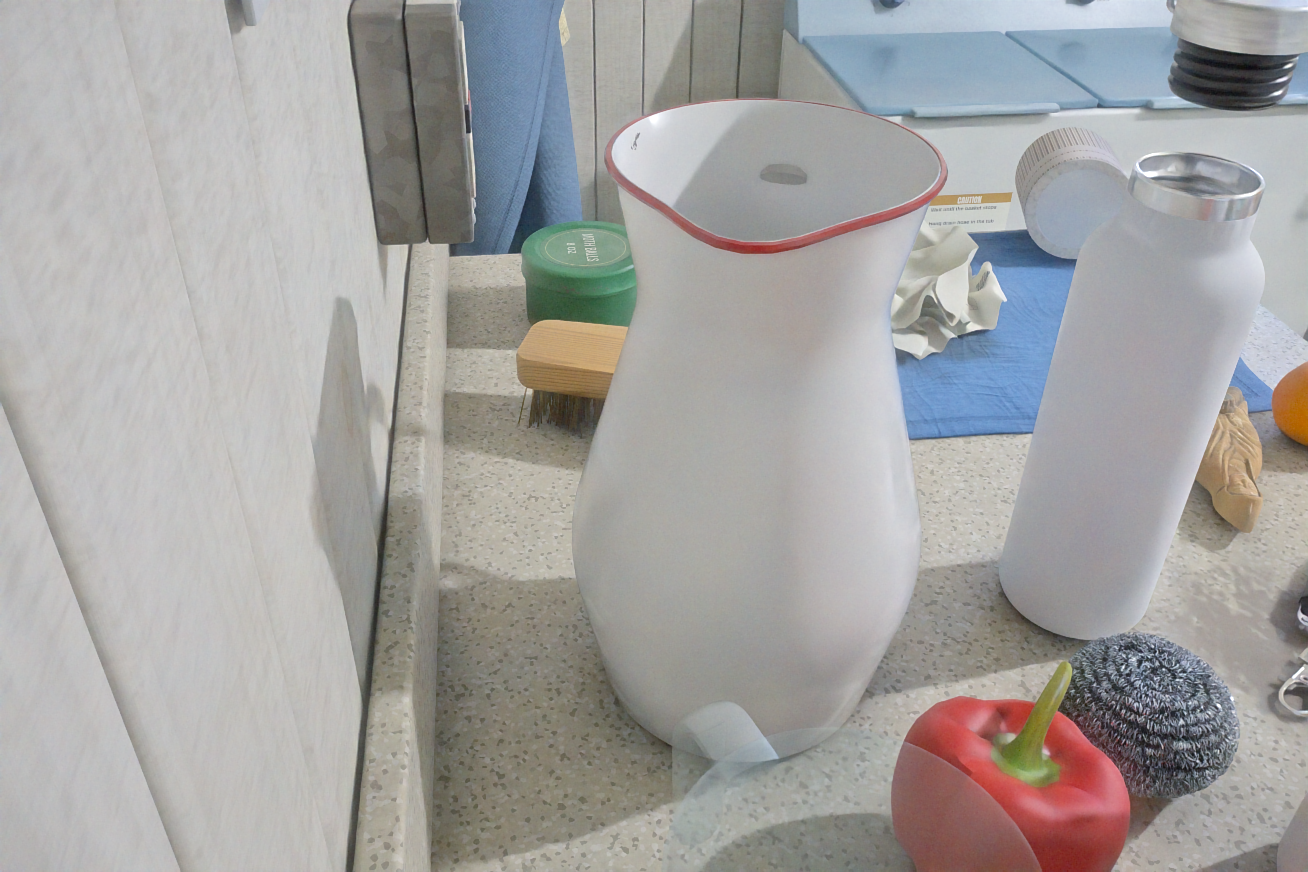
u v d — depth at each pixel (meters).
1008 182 1.495
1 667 0.134
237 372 0.258
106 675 0.176
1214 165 0.456
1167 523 0.501
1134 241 0.445
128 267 0.189
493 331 0.793
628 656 0.454
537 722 0.500
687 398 0.396
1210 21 0.393
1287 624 0.558
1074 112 1.453
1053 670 0.530
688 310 0.379
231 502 0.245
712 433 0.395
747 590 0.412
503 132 1.170
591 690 0.516
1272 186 1.555
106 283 0.178
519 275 0.866
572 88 1.865
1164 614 0.562
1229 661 0.535
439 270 0.747
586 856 0.444
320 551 0.347
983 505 0.634
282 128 0.331
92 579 0.167
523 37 1.143
